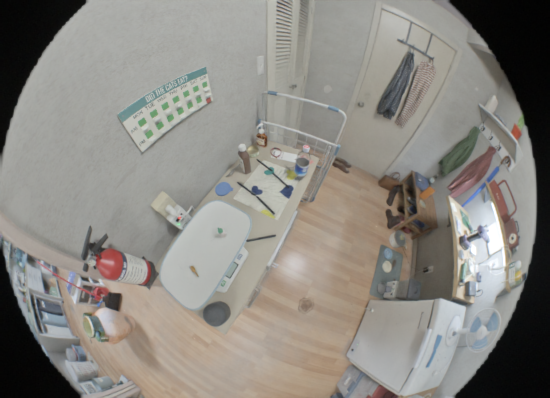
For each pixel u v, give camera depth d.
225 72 0.485
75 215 0.195
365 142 1.605
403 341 0.426
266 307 1.123
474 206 0.517
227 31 0.343
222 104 0.583
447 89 0.490
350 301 1.107
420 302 0.506
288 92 1.135
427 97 0.724
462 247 0.448
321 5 0.556
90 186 0.229
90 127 0.175
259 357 0.868
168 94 0.335
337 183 1.817
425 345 0.258
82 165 0.189
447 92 0.510
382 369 0.386
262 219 0.704
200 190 0.732
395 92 0.844
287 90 1.098
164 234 0.594
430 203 1.138
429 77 0.532
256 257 0.612
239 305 0.507
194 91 0.413
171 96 0.348
